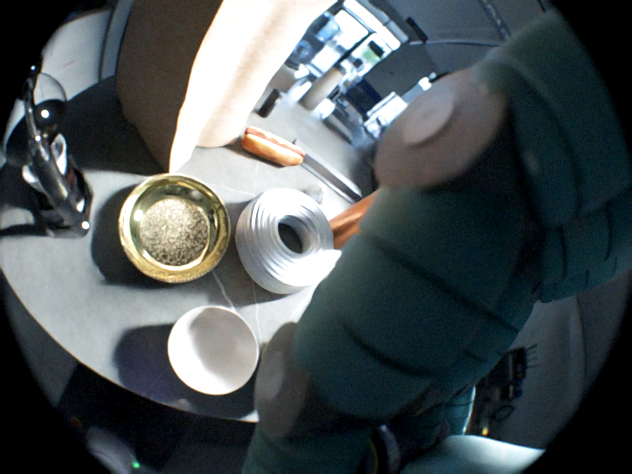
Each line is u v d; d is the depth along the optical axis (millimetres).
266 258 232
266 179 367
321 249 307
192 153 271
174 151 195
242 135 345
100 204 139
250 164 354
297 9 127
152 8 60
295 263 259
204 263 214
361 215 338
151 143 200
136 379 95
